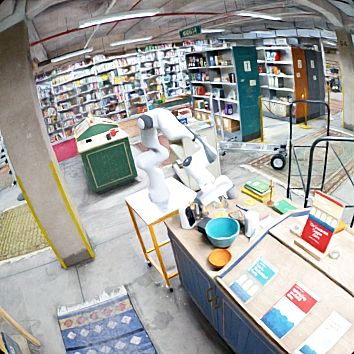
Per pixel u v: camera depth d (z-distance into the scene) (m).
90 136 3.932
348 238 0.998
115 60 7.435
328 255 0.842
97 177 3.619
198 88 5.517
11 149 1.698
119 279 2.161
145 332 1.593
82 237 2.323
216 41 8.765
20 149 1.744
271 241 1.046
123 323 1.687
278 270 0.900
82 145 3.582
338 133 4.516
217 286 1.070
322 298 0.709
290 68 5.084
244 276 0.969
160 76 8.491
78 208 3.487
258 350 0.884
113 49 7.918
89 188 4.039
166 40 8.660
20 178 1.824
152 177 1.694
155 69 8.189
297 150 4.053
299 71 4.827
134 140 6.046
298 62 4.717
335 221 0.798
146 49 7.761
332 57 12.039
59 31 4.269
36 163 1.861
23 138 1.727
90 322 1.694
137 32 6.361
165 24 7.324
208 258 1.226
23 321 1.595
